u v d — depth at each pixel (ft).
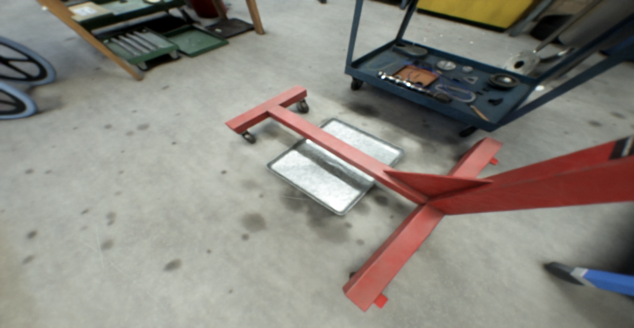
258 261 1.890
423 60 3.023
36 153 2.677
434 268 1.832
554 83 3.328
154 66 3.835
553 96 1.621
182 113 3.072
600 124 2.794
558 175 0.759
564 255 1.874
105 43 3.838
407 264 1.854
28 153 2.679
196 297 1.739
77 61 3.987
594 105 3.013
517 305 1.669
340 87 3.368
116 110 3.137
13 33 4.756
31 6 5.732
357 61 2.923
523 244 1.934
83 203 2.256
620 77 3.389
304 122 2.268
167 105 3.184
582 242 1.935
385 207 2.168
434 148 2.608
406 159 2.518
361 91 3.298
